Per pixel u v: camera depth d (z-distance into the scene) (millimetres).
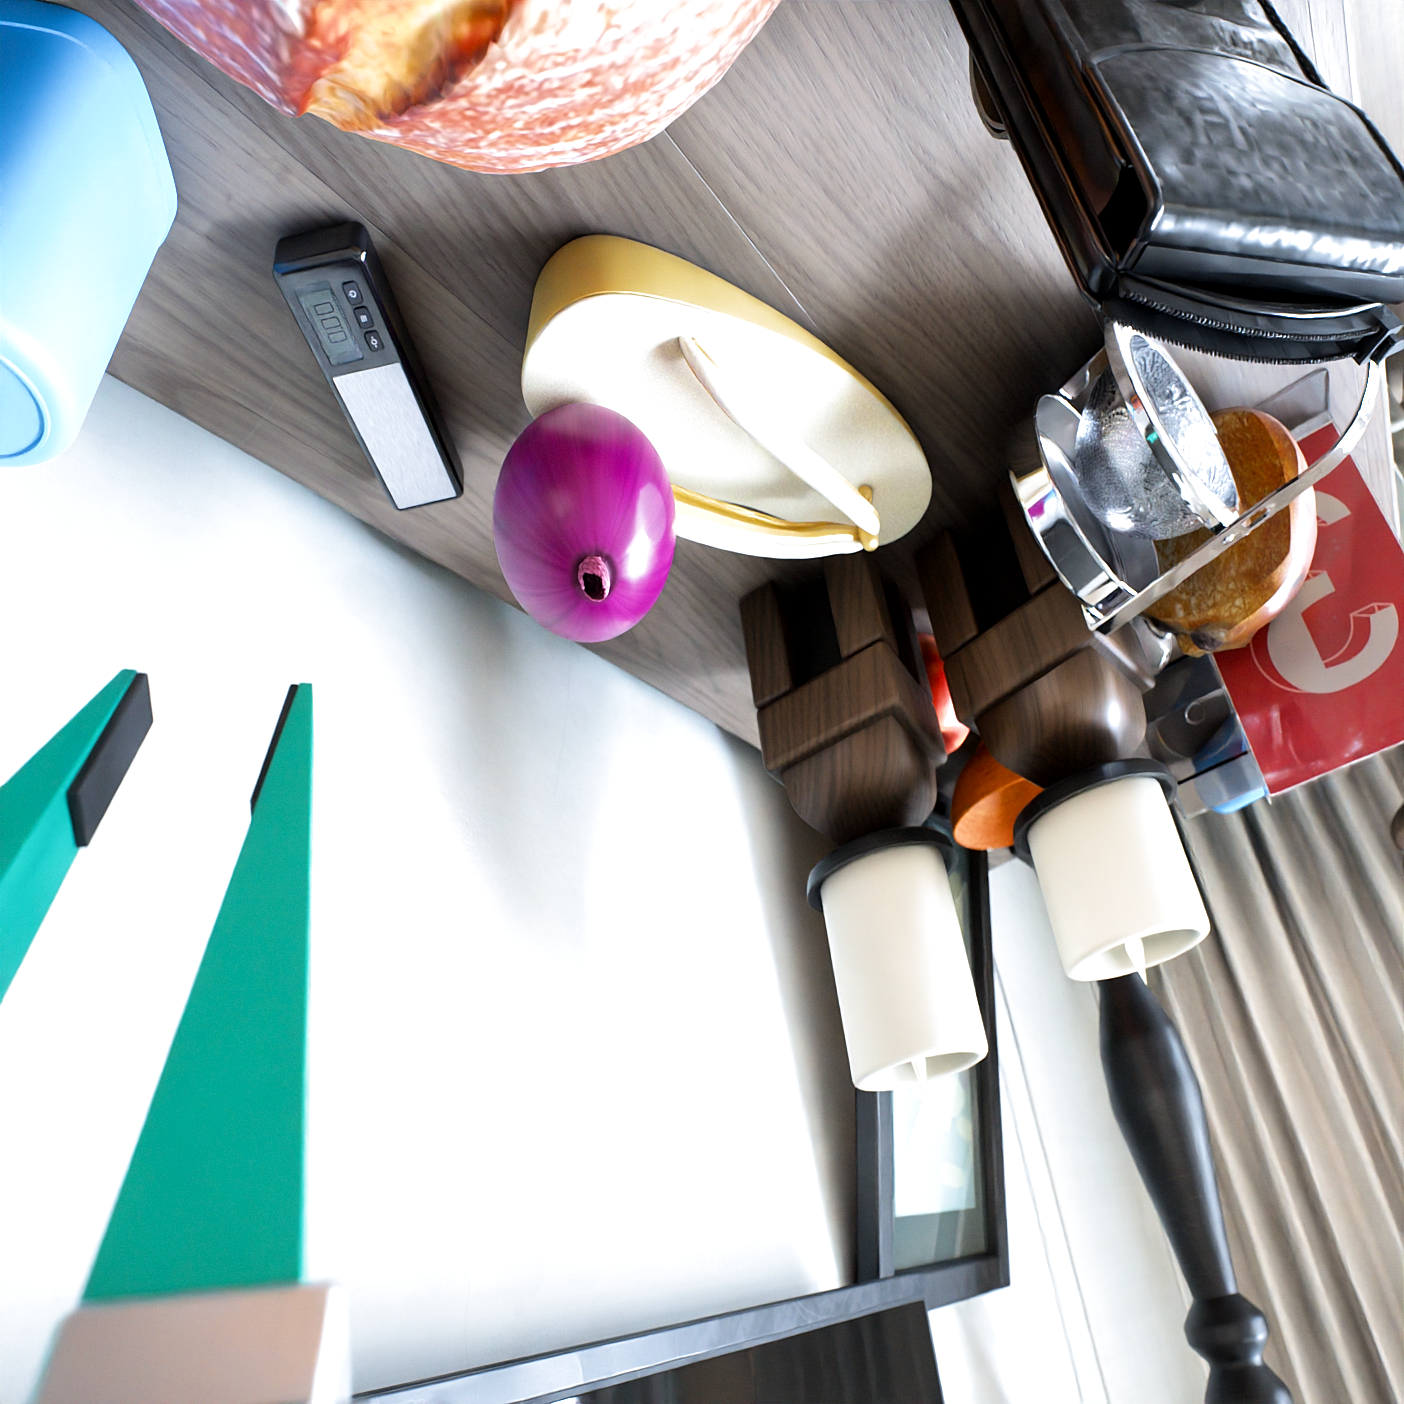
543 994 456
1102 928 396
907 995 404
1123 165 202
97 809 148
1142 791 414
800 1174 579
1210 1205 666
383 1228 349
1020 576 483
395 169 304
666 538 333
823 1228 579
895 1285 512
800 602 523
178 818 340
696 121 309
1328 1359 1167
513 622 539
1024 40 239
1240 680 473
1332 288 217
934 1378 512
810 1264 555
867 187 338
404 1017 388
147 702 168
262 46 190
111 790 154
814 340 381
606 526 313
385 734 432
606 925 512
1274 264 208
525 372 326
